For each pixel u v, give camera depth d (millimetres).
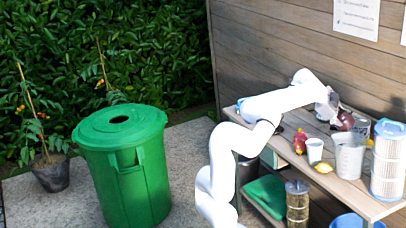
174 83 4449
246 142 1366
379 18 1980
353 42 2182
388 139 1578
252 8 2955
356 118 2258
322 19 2338
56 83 3779
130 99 4220
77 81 3952
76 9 3645
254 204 2666
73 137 2680
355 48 2173
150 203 2801
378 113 2159
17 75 3656
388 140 1585
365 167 1921
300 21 2516
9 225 3078
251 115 1429
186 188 3267
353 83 2261
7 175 3700
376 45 2044
